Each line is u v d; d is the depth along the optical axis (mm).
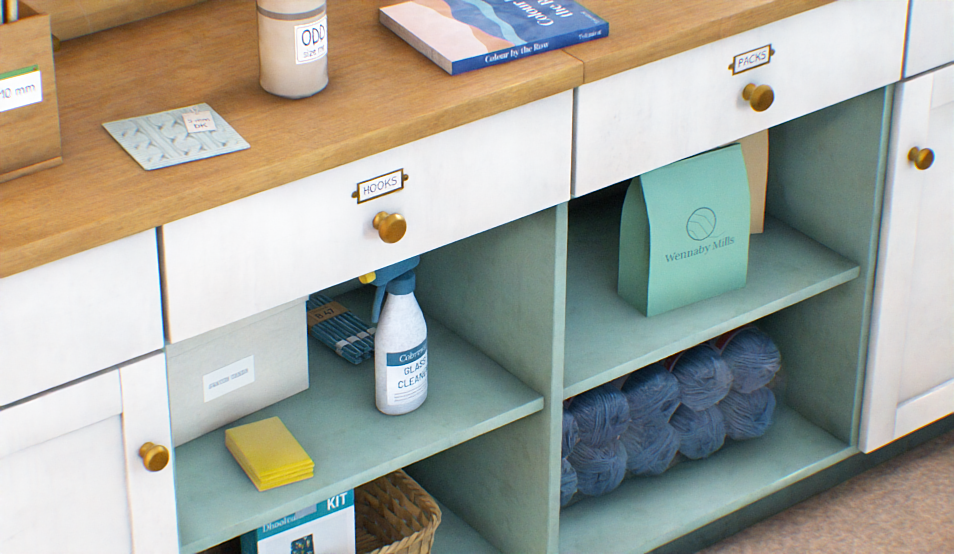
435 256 3098
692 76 2859
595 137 2801
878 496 3473
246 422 2932
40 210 2412
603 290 3211
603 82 2771
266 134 2560
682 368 3297
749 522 3404
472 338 3085
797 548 3364
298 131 2566
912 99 3137
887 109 3144
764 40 2912
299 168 2527
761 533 3394
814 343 3404
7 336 2401
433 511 3053
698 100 2883
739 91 2922
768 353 3336
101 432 2538
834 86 3028
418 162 2646
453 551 3191
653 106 2840
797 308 3412
